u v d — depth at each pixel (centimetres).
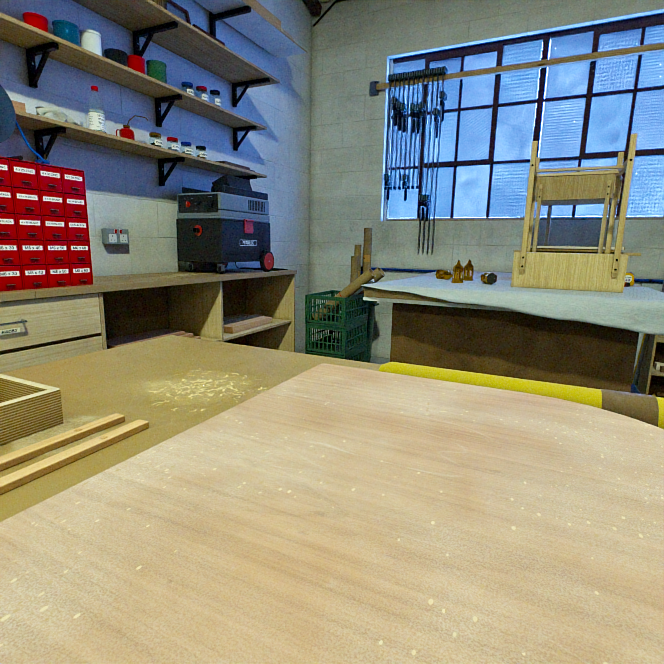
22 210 171.6
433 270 407.8
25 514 24.2
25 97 206.7
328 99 428.4
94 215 243.7
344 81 418.7
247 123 324.0
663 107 327.4
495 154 381.4
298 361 75.9
